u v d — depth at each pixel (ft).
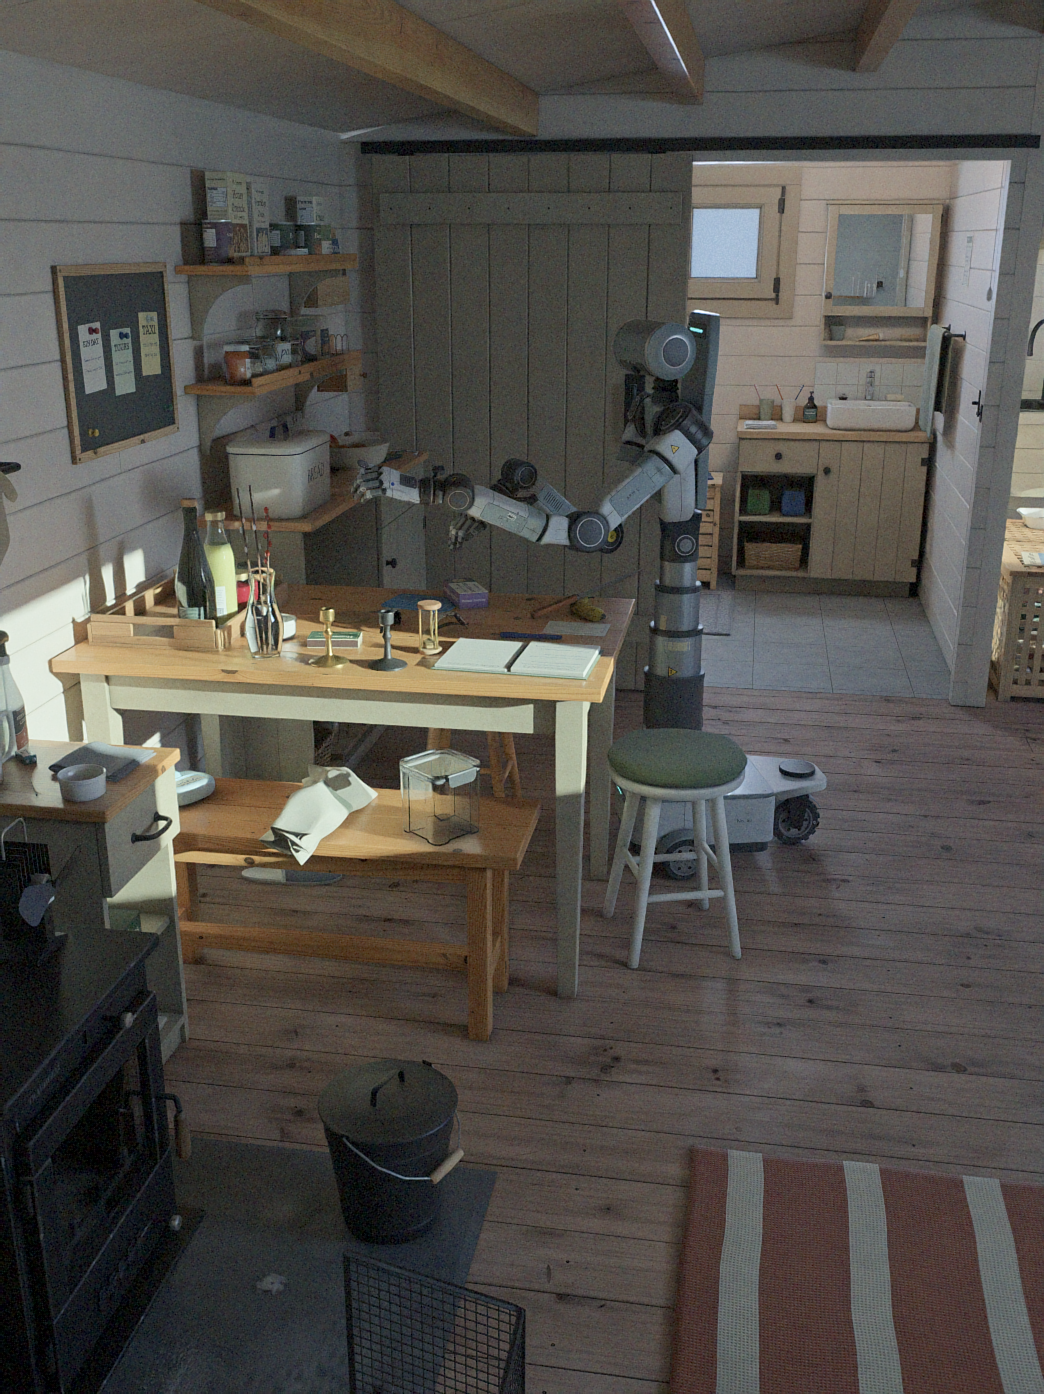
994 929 11.021
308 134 14.477
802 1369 6.701
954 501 18.132
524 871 12.022
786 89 14.519
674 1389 6.569
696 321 11.003
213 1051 9.350
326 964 10.472
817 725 15.658
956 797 13.639
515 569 16.556
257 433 12.438
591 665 9.510
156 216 10.997
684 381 11.351
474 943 9.227
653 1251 7.506
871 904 11.434
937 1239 7.574
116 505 10.591
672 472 10.481
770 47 14.407
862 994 10.068
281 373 12.179
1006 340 14.937
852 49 14.283
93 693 9.835
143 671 9.563
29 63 8.997
